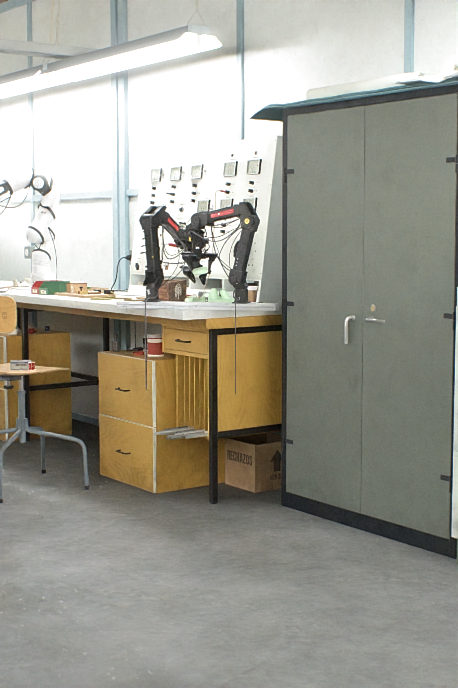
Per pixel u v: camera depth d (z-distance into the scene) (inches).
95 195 276.65
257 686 119.46
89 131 278.62
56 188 294.73
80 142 282.69
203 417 204.15
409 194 169.12
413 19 186.87
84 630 136.54
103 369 221.05
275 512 194.57
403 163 169.73
